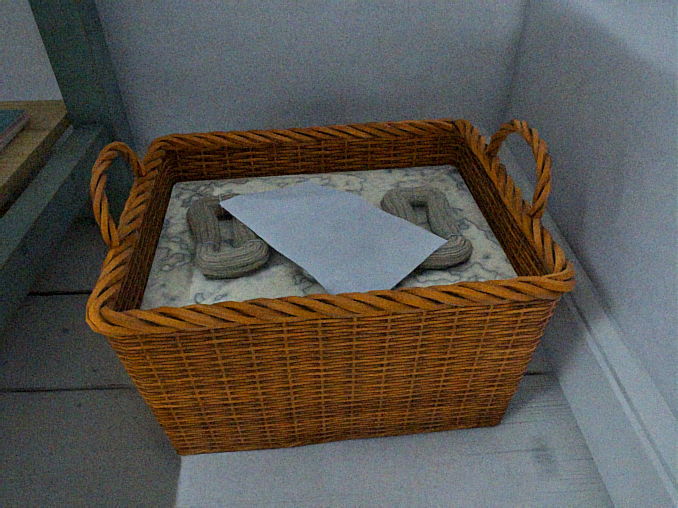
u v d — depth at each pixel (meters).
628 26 0.508
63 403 0.632
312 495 0.539
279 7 0.749
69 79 0.715
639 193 0.498
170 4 0.743
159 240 0.591
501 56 0.802
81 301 0.771
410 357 0.485
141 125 0.855
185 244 0.582
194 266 0.551
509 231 0.553
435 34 0.779
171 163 0.674
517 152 0.811
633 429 0.488
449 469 0.559
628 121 0.512
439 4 0.753
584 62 0.595
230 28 0.765
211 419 0.525
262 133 0.663
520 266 0.529
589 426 0.572
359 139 0.685
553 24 0.672
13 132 0.681
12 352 0.696
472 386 0.533
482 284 0.432
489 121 0.869
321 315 0.426
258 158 0.684
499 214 0.578
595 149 0.577
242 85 0.819
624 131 0.520
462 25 0.772
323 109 0.847
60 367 0.675
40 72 0.797
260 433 0.554
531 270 0.507
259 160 0.686
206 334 0.432
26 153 0.649
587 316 0.576
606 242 0.560
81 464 0.570
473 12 0.761
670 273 0.456
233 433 0.549
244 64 0.798
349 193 0.623
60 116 0.735
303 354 0.466
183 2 0.741
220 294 0.516
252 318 0.420
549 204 0.700
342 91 0.829
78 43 0.686
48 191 0.613
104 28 0.760
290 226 0.567
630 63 0.506
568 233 0.647
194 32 0.767
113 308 0.450
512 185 0.554
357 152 0.695
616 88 0.532
